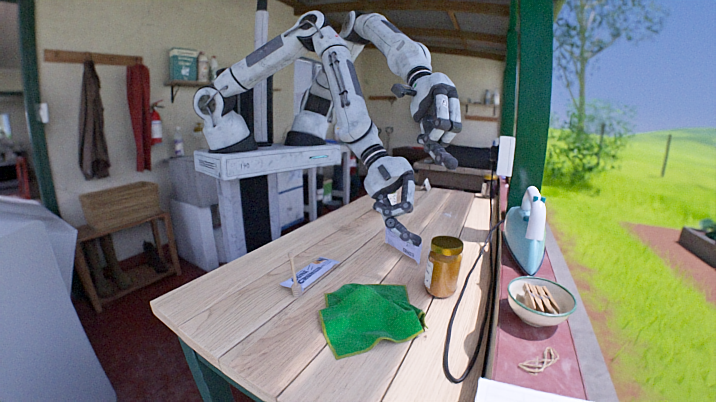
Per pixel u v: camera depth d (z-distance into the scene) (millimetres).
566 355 294
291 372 366
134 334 1278
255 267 665
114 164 1662
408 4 2434
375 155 615
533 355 304
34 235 601
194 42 2046
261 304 523
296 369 373
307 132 1098
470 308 518
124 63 1562
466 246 807
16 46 2311
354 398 327
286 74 3165
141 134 1712
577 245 2580
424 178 1816
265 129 1088
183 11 1872
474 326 465
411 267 688
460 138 4336
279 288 583
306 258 725
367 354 409
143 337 1271
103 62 1430
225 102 811
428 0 2338
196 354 504
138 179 1852
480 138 4186
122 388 935
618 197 4411
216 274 618
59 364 605
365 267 687
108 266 1609
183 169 1872
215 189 1963
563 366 277
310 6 2917
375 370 376
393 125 4812
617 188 5193
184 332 419
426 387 342
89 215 1375
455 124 493
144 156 1845
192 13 1949
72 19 1196
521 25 667
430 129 507
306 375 363
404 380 357
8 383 415
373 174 612
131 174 1795
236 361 375
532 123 726
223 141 849
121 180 1728
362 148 625
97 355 1072
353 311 490
